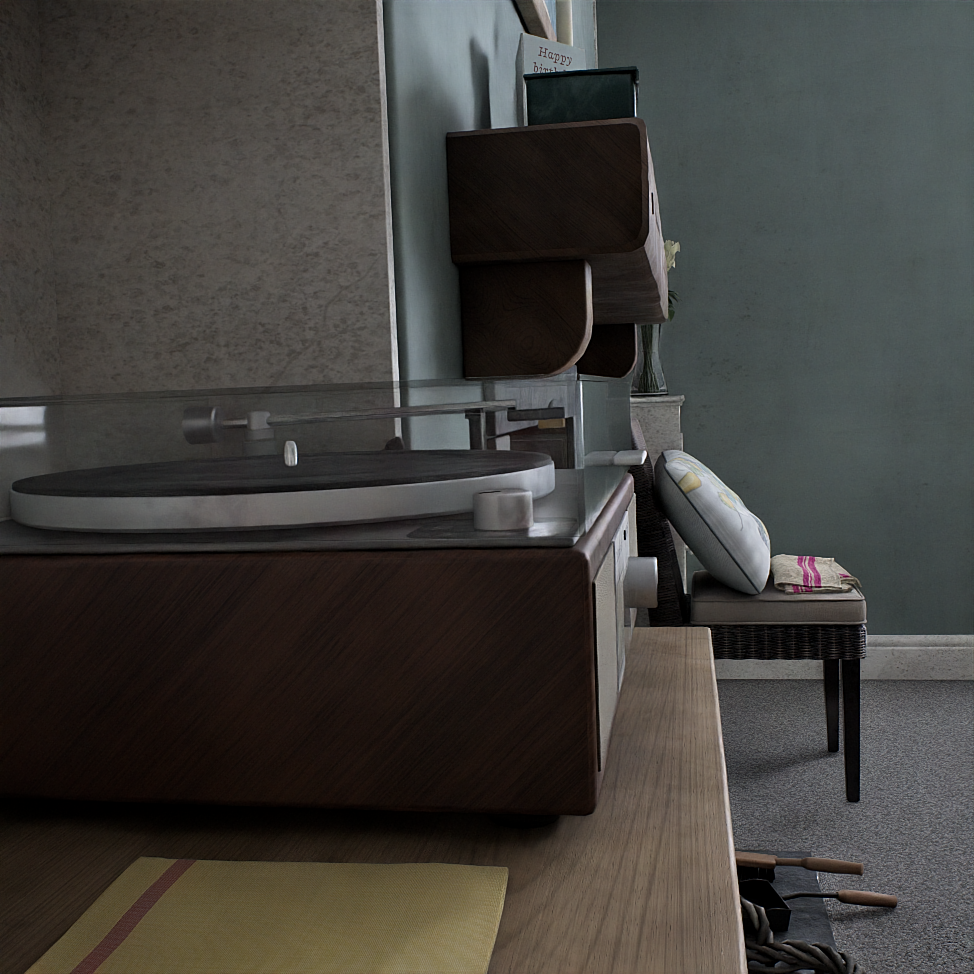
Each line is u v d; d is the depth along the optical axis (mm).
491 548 457
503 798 457
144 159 892
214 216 886
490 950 365
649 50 3622
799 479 3658
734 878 422
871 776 2761
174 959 364
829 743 2949
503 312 1092
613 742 589
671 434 3111
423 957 360
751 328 3643
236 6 868
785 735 3113
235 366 893
